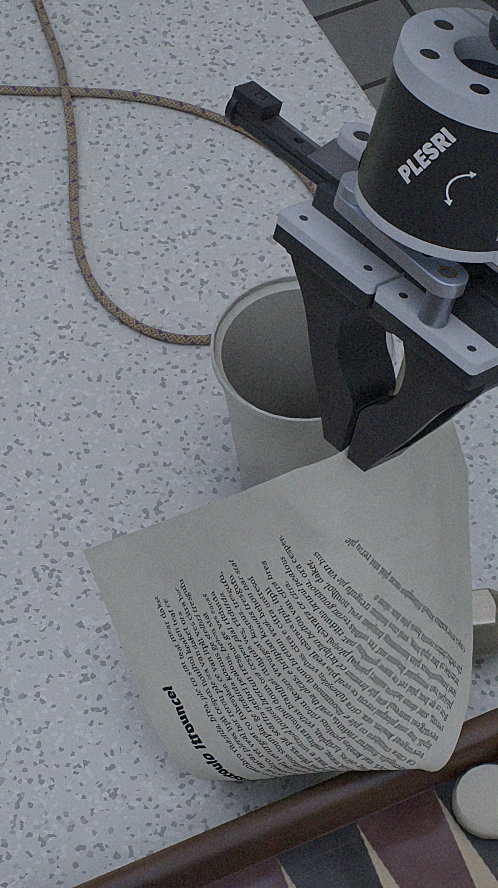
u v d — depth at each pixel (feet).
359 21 7.113
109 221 3.462
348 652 2.649
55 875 2.846
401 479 2.574
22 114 3.592
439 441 2.688
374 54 7.030
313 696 2.697
